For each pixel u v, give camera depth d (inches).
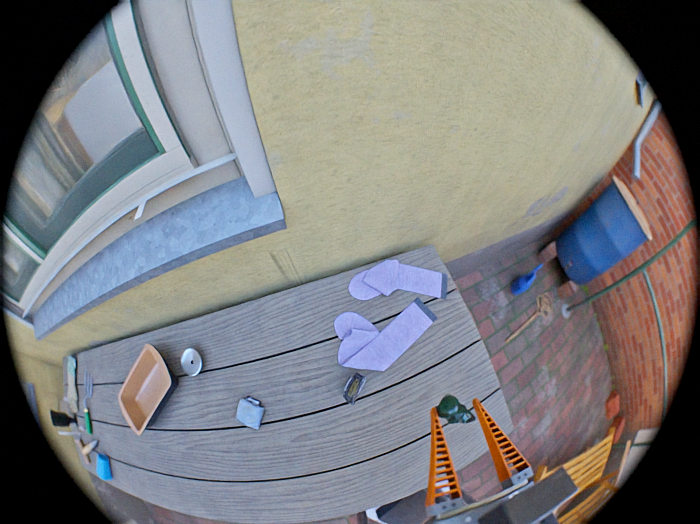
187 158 7.83
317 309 18.58
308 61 5.50
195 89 5.56
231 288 17.93
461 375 15.79
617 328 35.17
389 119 9.13
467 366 16.14
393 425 13.99
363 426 13.98
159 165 7.16
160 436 10.93
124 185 6.55
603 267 33.81
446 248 29.02
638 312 24.48
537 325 48.38
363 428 13.90
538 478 17.98
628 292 30.34
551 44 3.64
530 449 30.05
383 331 17.64
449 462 5.27
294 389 15.29
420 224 20.10
